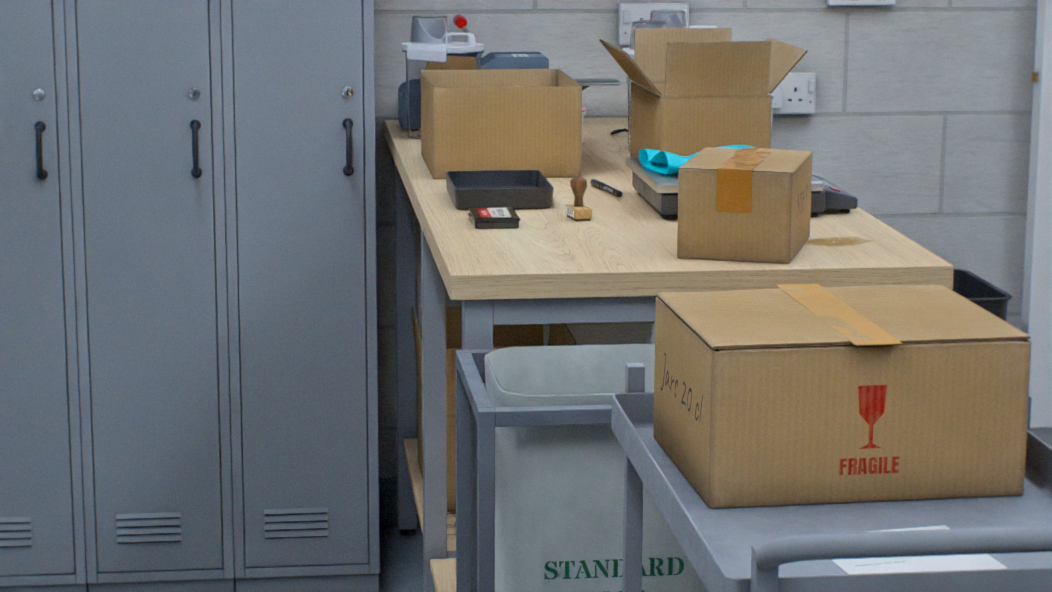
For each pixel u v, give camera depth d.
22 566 4.213
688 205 3.022
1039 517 2.138
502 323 2.963
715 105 3.770
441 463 3.832
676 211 3.348
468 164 3.751
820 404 2.154
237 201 4.117
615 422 2.423
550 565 2.695
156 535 4.231
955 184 4.745
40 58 4.019
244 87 4.074
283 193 4.123
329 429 4.228
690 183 3.015
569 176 3.776
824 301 2.332
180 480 4.214
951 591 1.860
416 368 4.690
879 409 2.164
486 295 2.932
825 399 2.153
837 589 1.848
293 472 4.237
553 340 4.385
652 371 2.924
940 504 2.179
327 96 4.095
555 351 2.906
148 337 4.150
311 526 4.262
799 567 1.987
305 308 4.173
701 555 1.943
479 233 3.234
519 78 4.029
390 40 4.539
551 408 2.624
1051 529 1.783
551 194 3.447
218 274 4.140
